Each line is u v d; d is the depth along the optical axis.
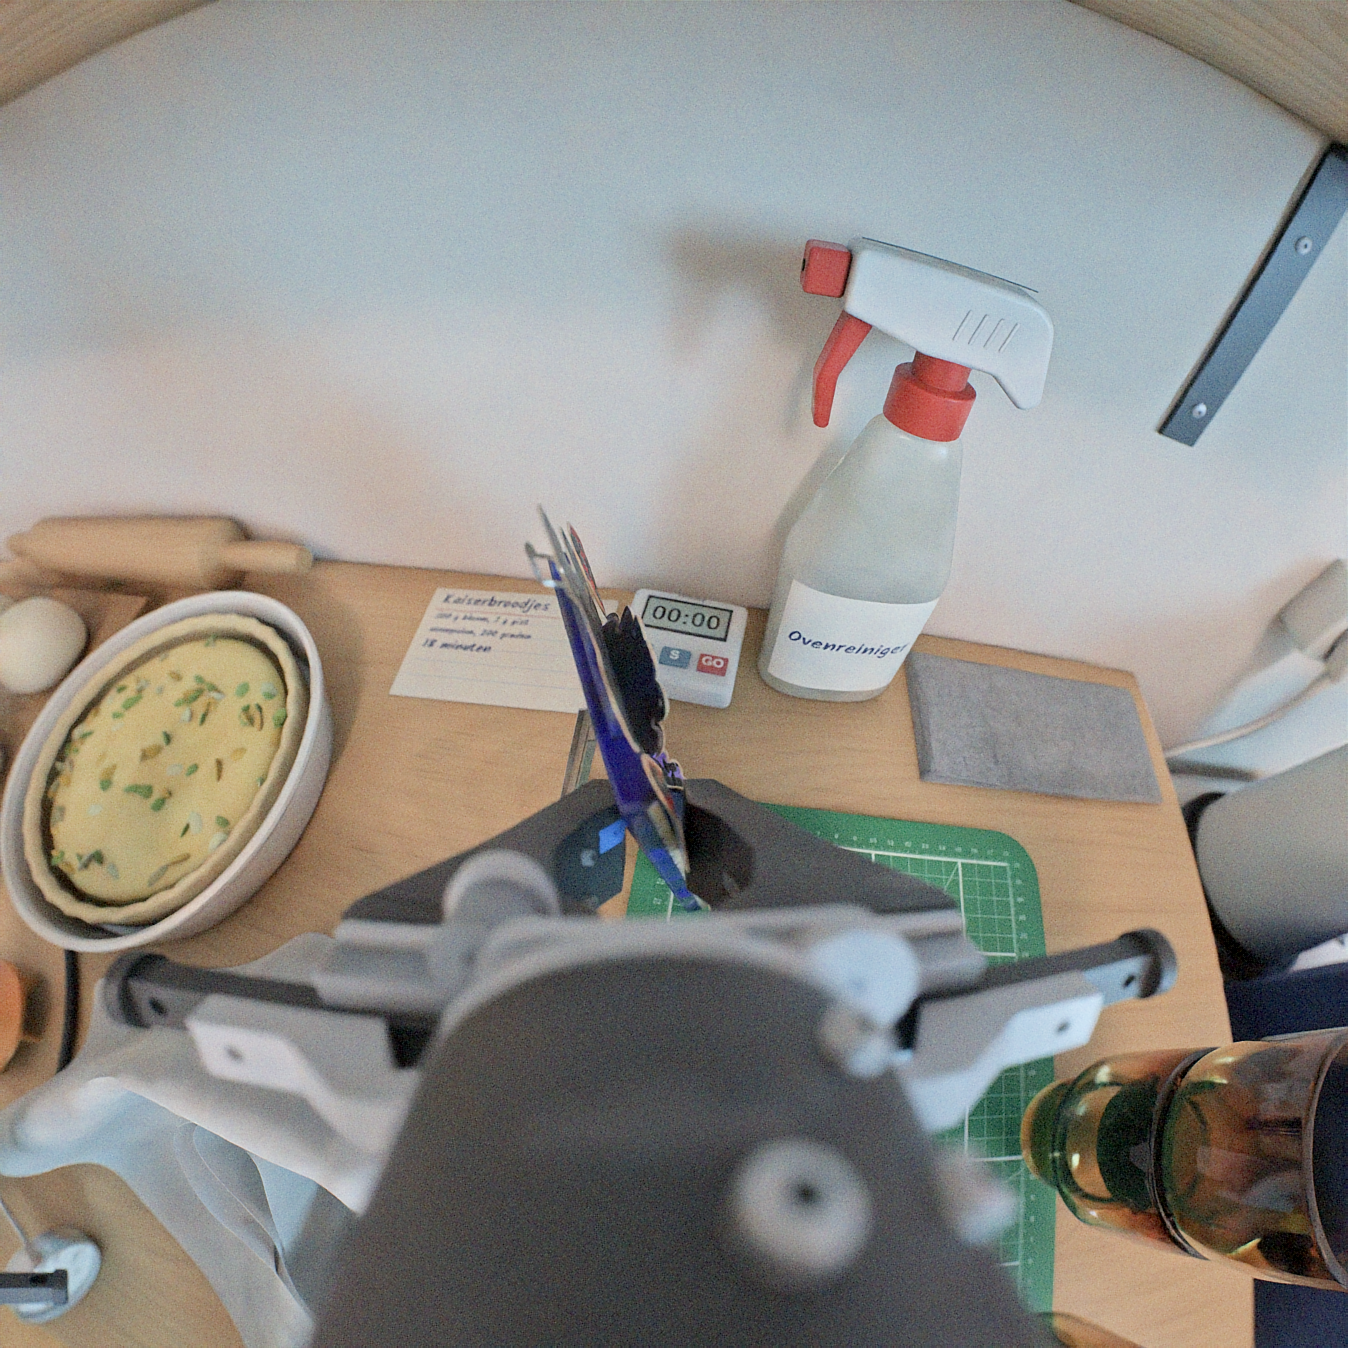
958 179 0.155
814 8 0.113
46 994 0.173
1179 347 0.186
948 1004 0.069
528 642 0.332
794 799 0.290
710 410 0.257
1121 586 0.311
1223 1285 0.145
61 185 0.130
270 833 0.213
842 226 0.178
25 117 0.098
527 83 0.137
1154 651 0.356
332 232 0.181
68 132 0.112
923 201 0.164
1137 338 0.188
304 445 0.283
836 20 0.115
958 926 0.080
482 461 0.293
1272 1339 0.130
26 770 0.206
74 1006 0.172
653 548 0.340
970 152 0.145
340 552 0.364
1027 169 0.146
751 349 0.228
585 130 0.153
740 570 0.349
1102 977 0.074
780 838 0.113
